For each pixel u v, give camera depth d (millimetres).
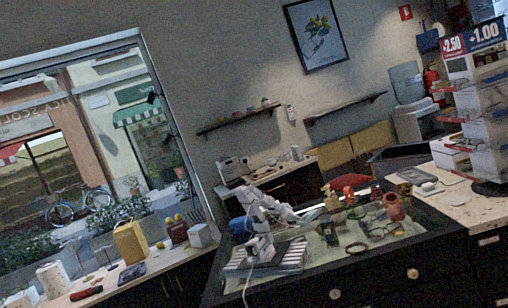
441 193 1187
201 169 2701
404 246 940
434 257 946
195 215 2676
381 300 970
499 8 2709
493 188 1069
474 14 2771
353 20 3056
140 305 2222
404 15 3213
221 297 1010
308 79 2947
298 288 965
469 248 941
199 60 2659
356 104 3102
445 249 942
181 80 2624
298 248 1072
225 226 2780
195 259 2319
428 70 3207
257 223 1098
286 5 2834
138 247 2531
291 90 2904
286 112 2892
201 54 2661
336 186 2732
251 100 2801
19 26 2288
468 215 984
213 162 2728
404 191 1013
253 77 2797
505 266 947
